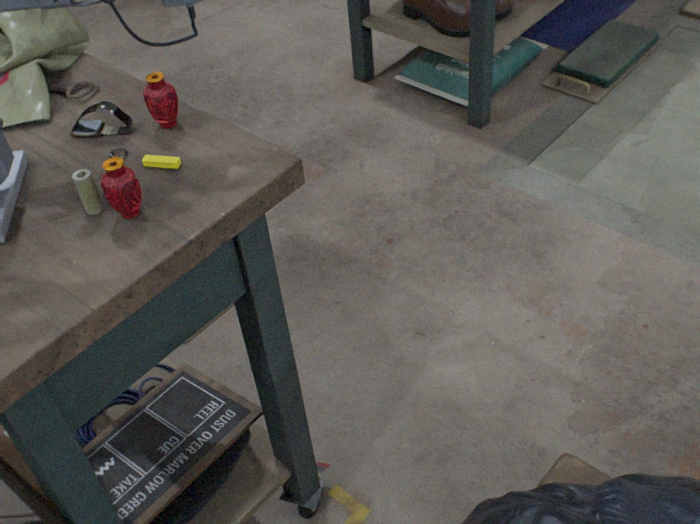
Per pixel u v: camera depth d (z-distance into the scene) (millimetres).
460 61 2559
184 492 1298
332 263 2067
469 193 2225
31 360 789
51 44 1148
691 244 2026
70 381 911
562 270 1993
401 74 2615
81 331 823
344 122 2507
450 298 1953
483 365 1803
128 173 888
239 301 1128
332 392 1780
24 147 1037
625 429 1663
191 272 990
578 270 1990
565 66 2568
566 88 2536
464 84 2496
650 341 1819
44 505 1384
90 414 958
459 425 1697
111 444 1369
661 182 2201
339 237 2135
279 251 2113
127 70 2818
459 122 2464
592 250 2035
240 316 1156
